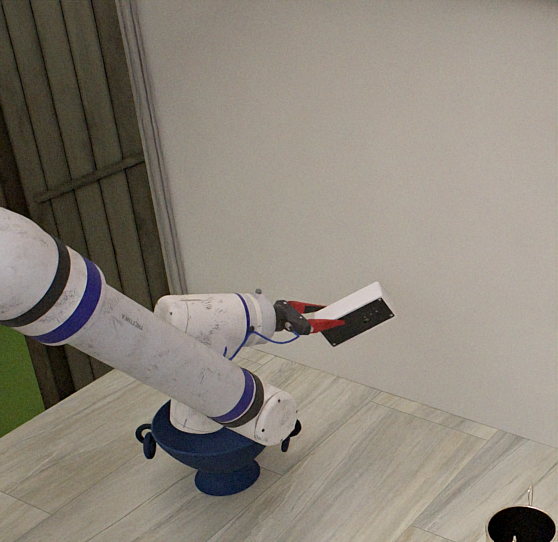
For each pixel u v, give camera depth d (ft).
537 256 6.515
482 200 6.510
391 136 6.611
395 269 7.152
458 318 7.090
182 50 7.121
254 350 8.290
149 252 8.928
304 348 8.013
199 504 6.620
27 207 9.465
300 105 6.851
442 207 6.691
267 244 7.649
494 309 6.896
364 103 6.588
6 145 9.136
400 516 6.566
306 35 6.549
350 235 7.201
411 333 7.377
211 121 7.315
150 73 7.376
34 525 6.408
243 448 6.334
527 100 6.008
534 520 5.137
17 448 7.088
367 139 6.717
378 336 7.554
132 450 7.100
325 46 6.519
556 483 6.896
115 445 7.145
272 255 7.680
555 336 6.757
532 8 5.713
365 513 6.583
